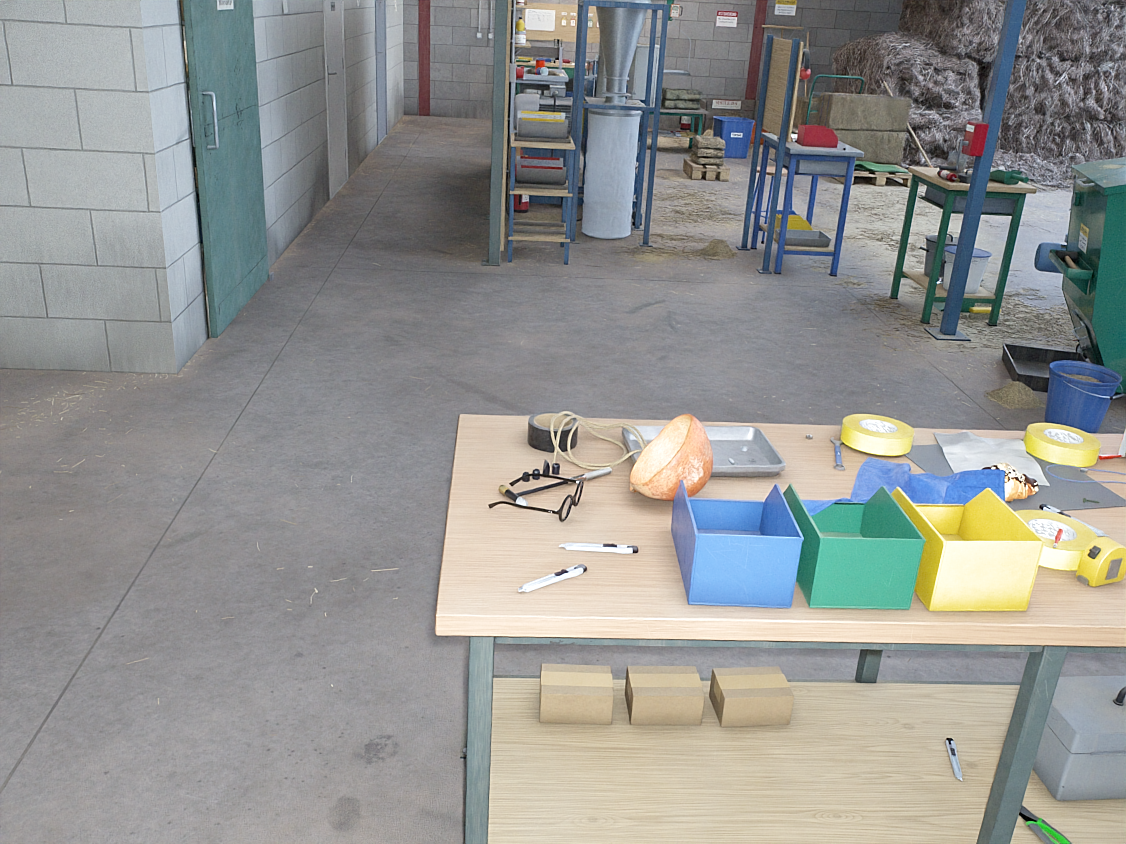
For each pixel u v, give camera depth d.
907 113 11.357
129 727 2.473
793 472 2.023
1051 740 2.114
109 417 4.190
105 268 4.476
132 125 4.248
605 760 2.139
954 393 4.998
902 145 11.450
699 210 9.080
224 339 5.172
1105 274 4.718
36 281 4.484
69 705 2.536
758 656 2.881
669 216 8.750
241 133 5.480
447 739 2.493
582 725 2.239
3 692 2.568
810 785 2.102
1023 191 5.790
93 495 3.559
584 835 1.945
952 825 2.019
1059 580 1.684
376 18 11.429
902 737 2.258
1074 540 1.737
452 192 9.294
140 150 4.288
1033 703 1.677
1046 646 1.635
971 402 4.892
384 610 2.996
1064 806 2.085
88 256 4.452
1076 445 2.127
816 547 1.539
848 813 2.035
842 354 5.477
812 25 14.592
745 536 1.511
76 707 2.530
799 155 6.760
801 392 4.897
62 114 4.218
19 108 4.201
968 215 5.605
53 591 2.997
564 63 14.255
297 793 2.301
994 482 1.927
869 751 2.209
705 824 1.987
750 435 2.156
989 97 5.403
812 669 2.837
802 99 13.034
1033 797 2.104
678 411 4.584
